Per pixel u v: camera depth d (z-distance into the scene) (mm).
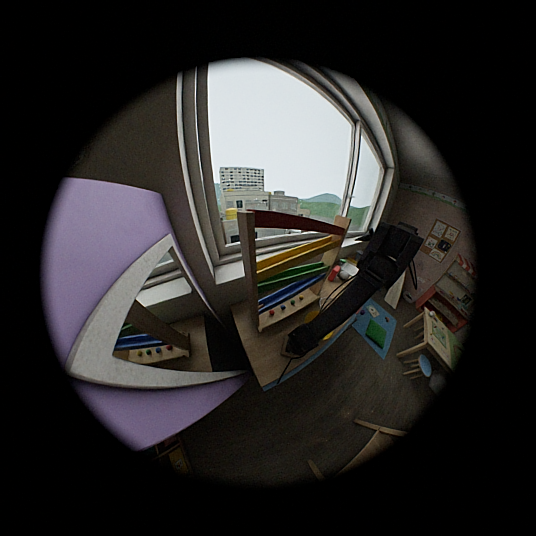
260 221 150
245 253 191
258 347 328
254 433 297
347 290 175
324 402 440
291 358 271
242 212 138
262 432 303
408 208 757
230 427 327
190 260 289
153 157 90
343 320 169
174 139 86
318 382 597
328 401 438
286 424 346
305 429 287
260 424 360
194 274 323
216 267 463
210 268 364
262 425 353
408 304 966
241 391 590
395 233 94
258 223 150
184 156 152
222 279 393
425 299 655
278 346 328
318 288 473
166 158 107
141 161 80
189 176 221
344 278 579
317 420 328
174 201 177
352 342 829
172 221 202
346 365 655
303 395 530
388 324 841
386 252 120
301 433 264
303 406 452
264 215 146
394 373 369
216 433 267
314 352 294
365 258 152
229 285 426
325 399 459
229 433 283
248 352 313
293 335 291
